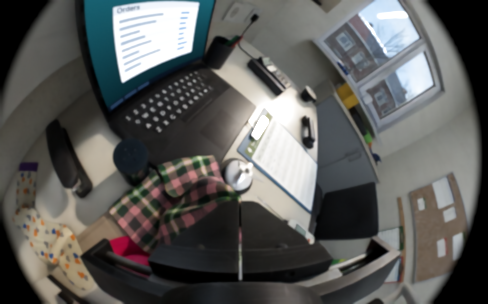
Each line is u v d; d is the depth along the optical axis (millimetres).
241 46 631
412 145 852
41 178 87
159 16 148
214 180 172
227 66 472
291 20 797
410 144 884
